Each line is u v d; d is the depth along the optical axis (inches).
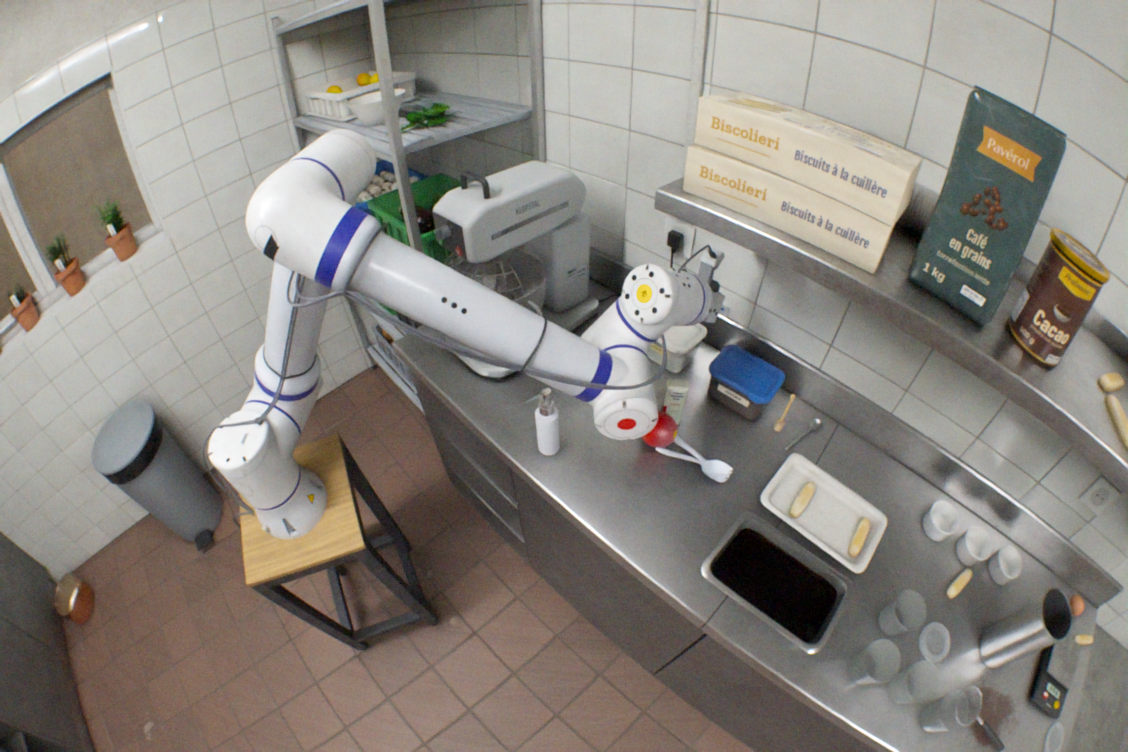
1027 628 15.96
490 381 42.50
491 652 53.73
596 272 53.22
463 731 45.20
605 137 42.27
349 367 89.96
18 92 20.70
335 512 38.59
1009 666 17.96
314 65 54.81
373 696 47.63
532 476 35.07
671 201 25.04
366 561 38.14
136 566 55.15
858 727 18.85
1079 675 13.67
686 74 32.38
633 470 35.29
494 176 37.56
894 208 16.59
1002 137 11.63
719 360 39.23
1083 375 13.54
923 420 31.01
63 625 40.51
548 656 53.47
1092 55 8.89
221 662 46.86
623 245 48.52
